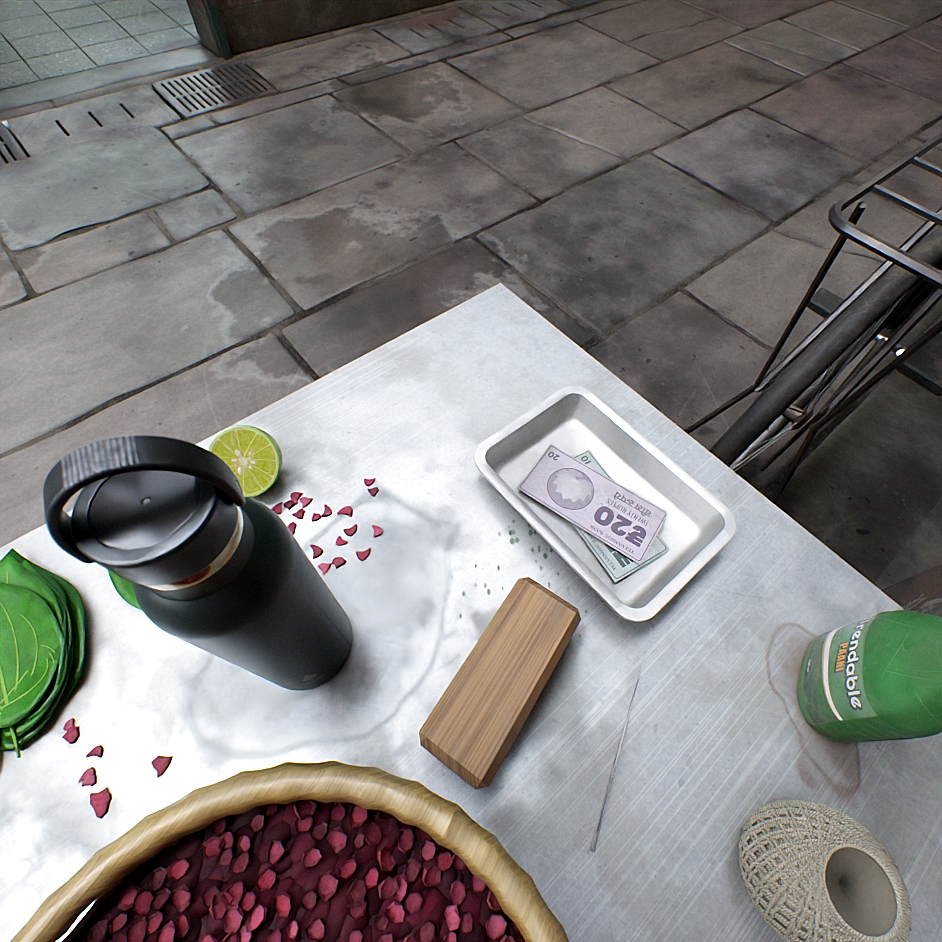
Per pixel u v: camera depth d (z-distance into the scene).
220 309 1.506
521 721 0.328
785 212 1.917
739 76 2.537
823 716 0.353
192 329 1.458
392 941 0.242
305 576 0.262
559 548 0.400
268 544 0.227
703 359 1.492
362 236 1.718
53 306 1.478
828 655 0.364
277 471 0.430
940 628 0.291
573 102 2.303
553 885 0.318
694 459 0.493
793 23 2.959
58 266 1.570
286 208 1.779
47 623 0.371
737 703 0.379
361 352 1.444
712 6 3.037
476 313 0.586
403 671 0.380
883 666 0.311
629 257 1.728
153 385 1.351
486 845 0.247
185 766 0.342
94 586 0.402
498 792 0.343
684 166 2.055
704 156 2.105
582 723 0.367
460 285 1.611
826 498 1.259
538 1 2.941
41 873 0.310
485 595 0.413
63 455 1.222
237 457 0.423
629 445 0.467
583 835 0.332
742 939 0.309
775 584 0.429
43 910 0.227
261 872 0.255
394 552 0.428
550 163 2.019
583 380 0.540
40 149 1.902
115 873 0.238
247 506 0.234
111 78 2.215
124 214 1.723
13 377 1.337
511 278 1.640
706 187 1.985
